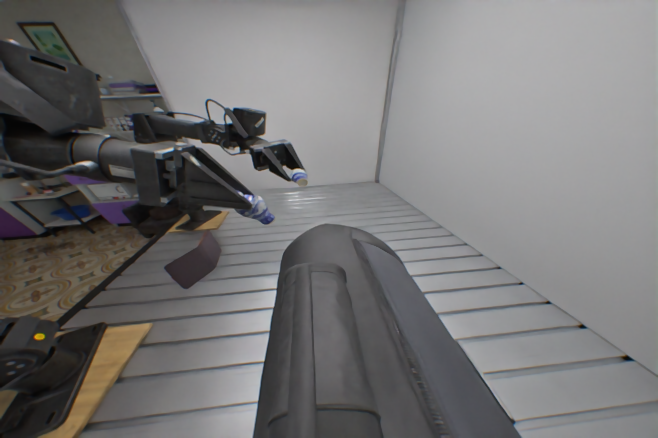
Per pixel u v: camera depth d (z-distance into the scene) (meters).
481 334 0.361
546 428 0.251
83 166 0.178
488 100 0.485
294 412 0.066
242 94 0.890
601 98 0.310
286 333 0.096
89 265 1.814
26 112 0.157
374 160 1.153
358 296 0.155
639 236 0.293
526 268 0.453
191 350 0.359
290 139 1.034
